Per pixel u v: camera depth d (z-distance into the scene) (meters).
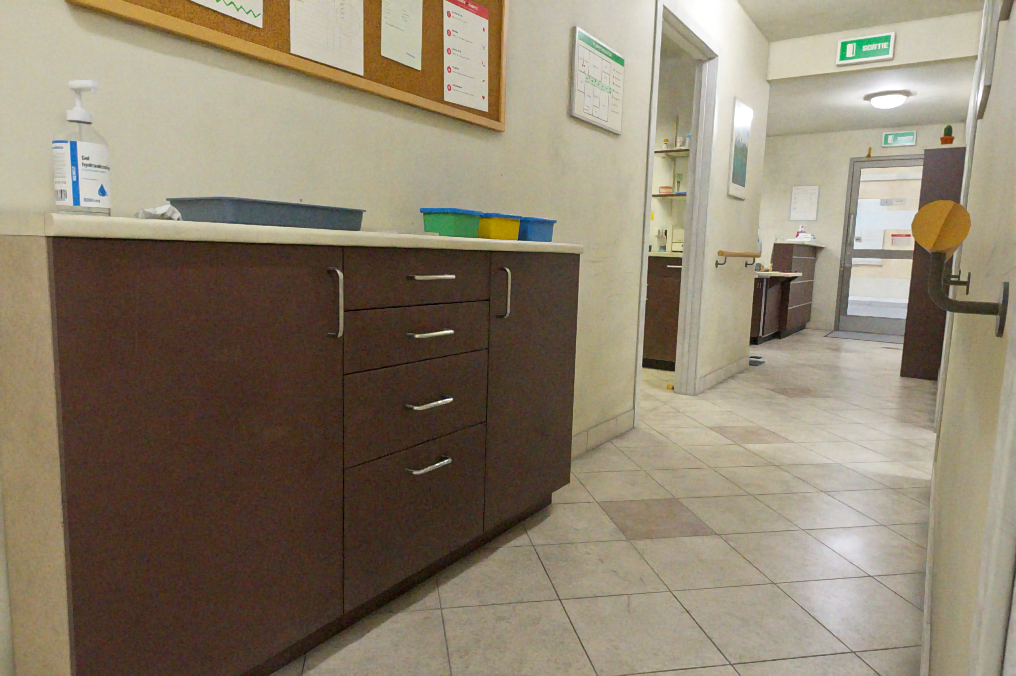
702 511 2.200
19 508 0.993
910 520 2.182
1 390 0.993
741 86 4.257
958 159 4.641
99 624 0.946
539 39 2.205
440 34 1.770
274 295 1.140
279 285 1.146
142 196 1.173
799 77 4.678
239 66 1.305
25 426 0.951
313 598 1.282
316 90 1.465
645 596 1.640
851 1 3.956
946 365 2.471
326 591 1.309
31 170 1.029
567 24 2.348
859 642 1.472
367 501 1.382
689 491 2.384
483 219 1.799
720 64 3.812
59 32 1.043
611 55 2.630
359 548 1.376
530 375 1.895
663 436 3.101
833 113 6.953
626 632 1.481
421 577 1.670
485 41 1.934
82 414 0.900
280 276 1.146
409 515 1.501
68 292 0.871
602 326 2.839
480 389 1.691
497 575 1.722
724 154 4.090
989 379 0.657
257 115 1.349
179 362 1.008
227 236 1.042
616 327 2.965
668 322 4.818
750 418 3.506
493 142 2.043
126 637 0.981
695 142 3.889
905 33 4.268
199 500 1.058
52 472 0.910
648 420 3.394
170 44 1.188
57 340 0.867
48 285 0.867
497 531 1.954
